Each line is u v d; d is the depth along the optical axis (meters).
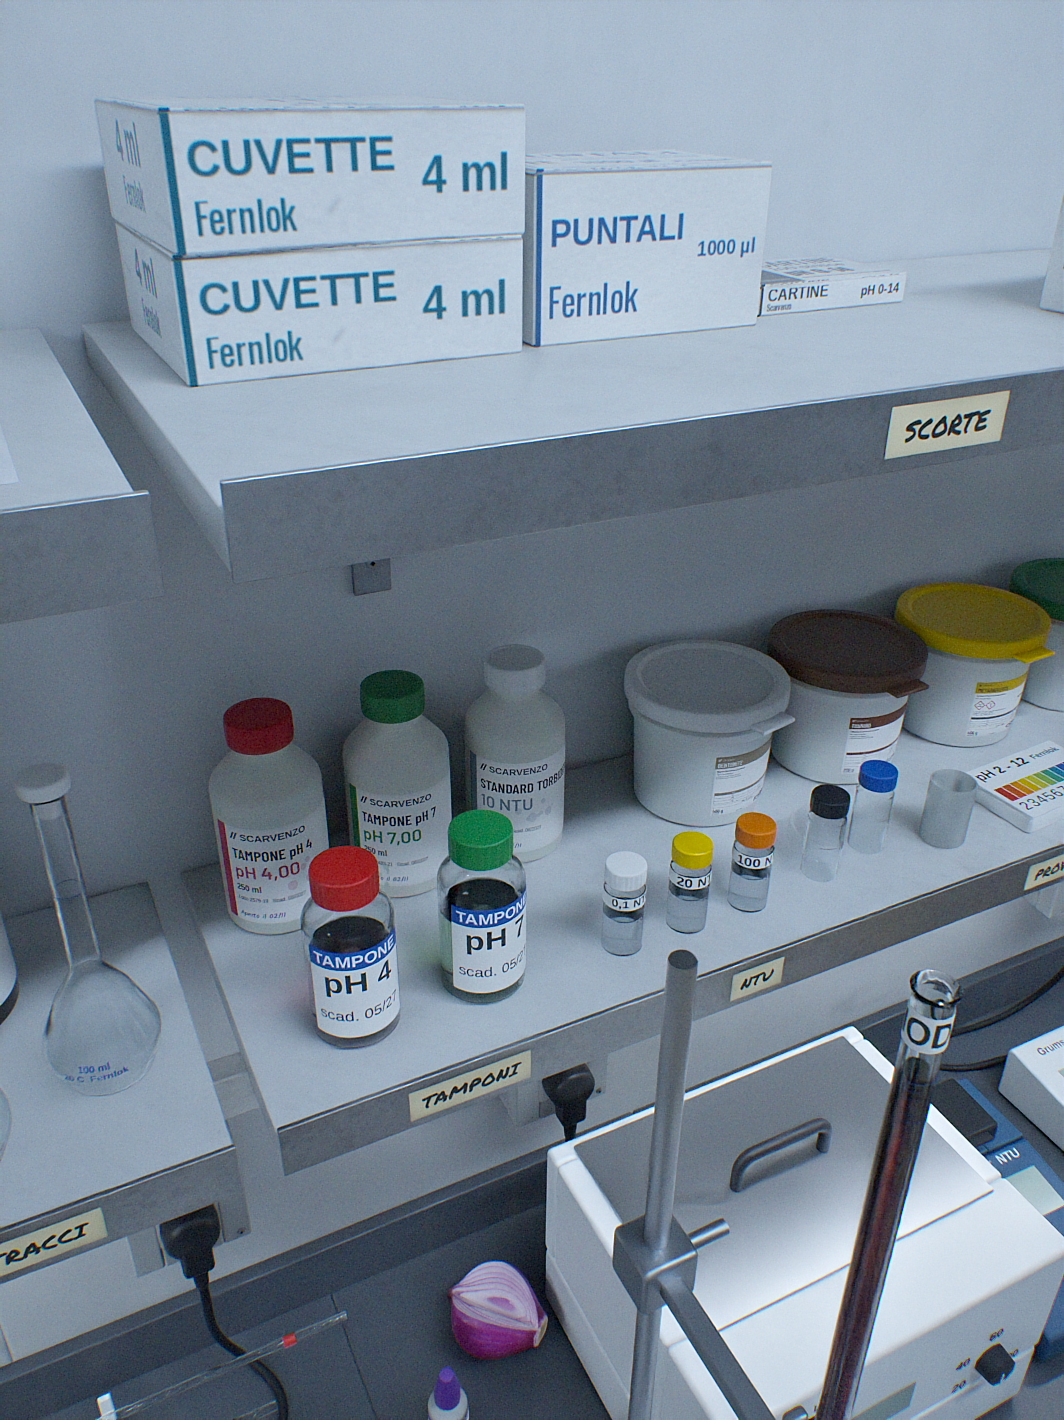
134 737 0.685
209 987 0.793
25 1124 0.562
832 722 0.804
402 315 0.488
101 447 0.391
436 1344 0.939
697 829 0.783
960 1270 0.798
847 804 0.706
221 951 0.672
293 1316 0.959
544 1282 0.988
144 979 0.651
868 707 0.794
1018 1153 1.044
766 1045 1.131
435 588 0.732
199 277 0.445
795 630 0.842
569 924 0.696
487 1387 0.909
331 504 0.348
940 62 0.726
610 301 0.537
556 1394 0.905
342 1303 0.969
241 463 0.378
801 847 0.766
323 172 0.447
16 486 0.356
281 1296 0.948
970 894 0.728
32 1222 0.505
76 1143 0.553
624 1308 0.804
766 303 0.597
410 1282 0.987
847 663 0.796
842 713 0.798
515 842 0.736
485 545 0.734
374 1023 0.598
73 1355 0.870
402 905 0.710
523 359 0.511
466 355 0.509
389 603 0.722
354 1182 0.950
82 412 0.429
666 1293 0.522
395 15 0.574
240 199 0.437
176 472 0.400
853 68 0.700
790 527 0.843
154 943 0.677
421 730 0.681
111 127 0.486
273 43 0.556
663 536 0.795
